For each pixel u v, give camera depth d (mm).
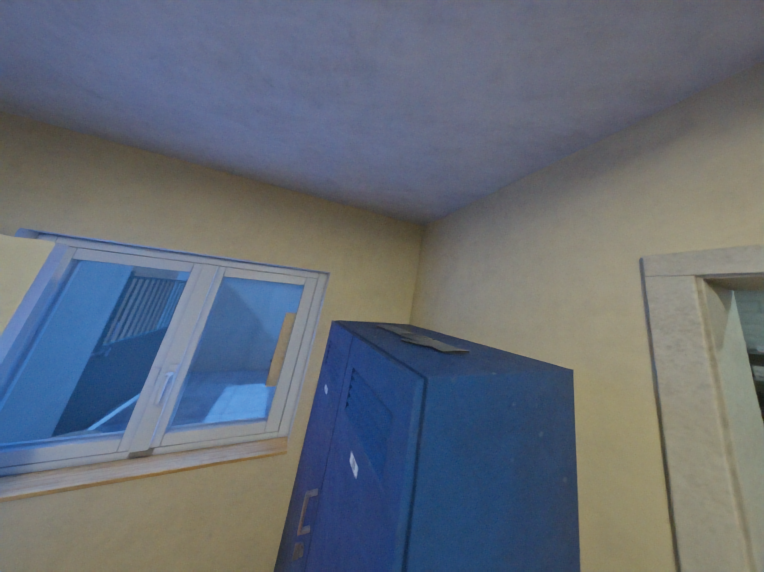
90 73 540
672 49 380
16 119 719
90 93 601
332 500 495
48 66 533
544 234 653
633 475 392
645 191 476
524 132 584
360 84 499
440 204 1044
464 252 953
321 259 1062
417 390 331
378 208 1161
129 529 683
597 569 400
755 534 298
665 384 379
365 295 1127
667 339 390
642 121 512
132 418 763
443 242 1116
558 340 550
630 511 384
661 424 379
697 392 349
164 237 829
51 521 626
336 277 1079
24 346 697
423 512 303
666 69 410
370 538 335
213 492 775
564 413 461
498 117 547
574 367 507
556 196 650
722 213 379
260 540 807
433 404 336
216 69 498
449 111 544
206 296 894
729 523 301
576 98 480
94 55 494
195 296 878
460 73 454
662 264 418
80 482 642
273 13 386
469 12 359
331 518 475
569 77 440
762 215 345
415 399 328
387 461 347
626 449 406
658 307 409
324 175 894
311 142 706
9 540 593
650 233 452
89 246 784
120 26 431
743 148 377
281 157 802
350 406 546
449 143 650
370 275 1156
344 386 622
